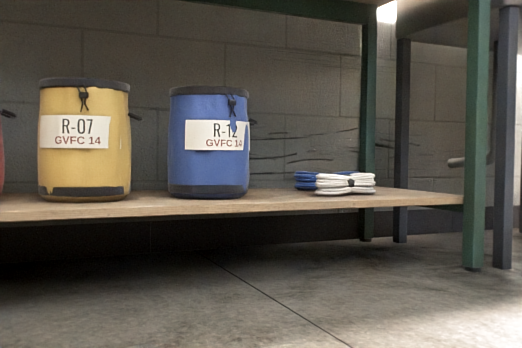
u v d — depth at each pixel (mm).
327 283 1261
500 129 1436
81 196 1126
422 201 1376
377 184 1944
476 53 1383
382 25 1927
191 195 1244
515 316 1021
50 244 1482
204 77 1655
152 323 953
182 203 1153
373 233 1940
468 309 1063
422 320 989
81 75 1507
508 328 949
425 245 1801
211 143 1228
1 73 1420
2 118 1425
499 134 1439
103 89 1142
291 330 925
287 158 1788
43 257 1476
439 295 1166
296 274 1350
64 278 1278
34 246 1465
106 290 1174
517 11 1420
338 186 1379
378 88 1930
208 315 1004
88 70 1513
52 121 1121
